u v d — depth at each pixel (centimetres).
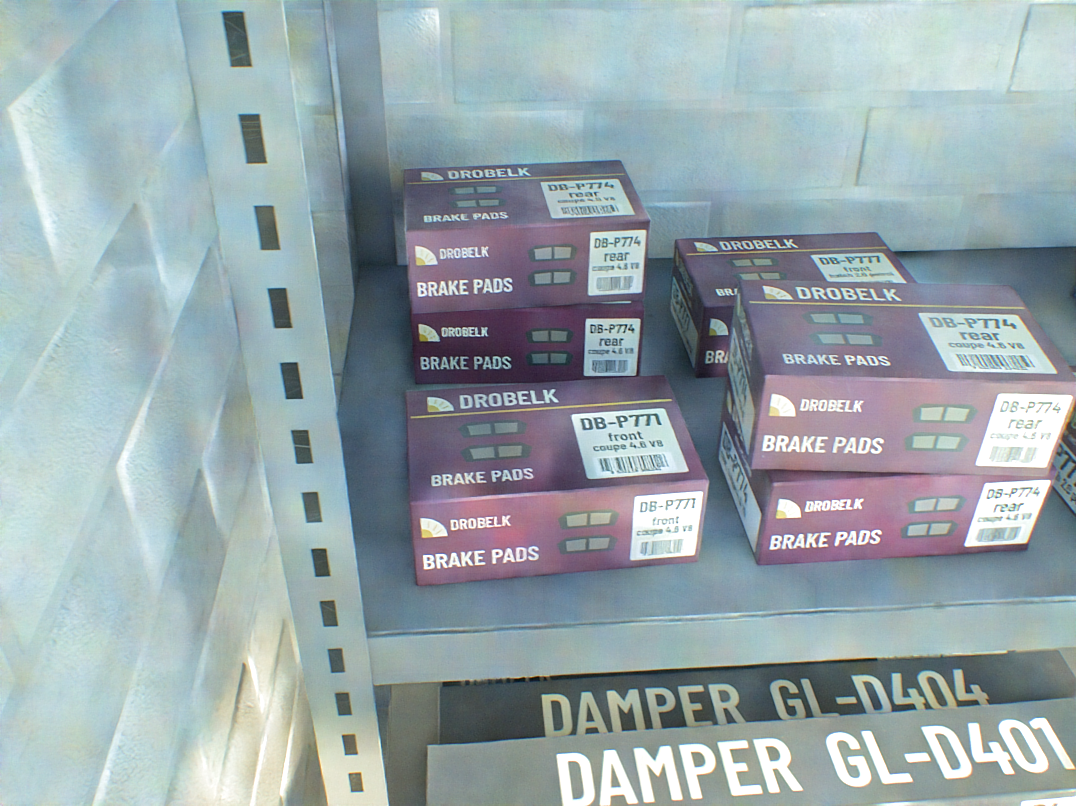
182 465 56.8
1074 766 81.1
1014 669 99.9
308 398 46.9
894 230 95.5
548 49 83.5
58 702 39.0
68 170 42.0
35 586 37.5
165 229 55.2
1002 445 57.0
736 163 90.5
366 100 84.1
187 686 56.1
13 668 36.0
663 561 61.0
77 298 43.1
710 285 76.4
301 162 40.4
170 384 55.1
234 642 67.4
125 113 49.4
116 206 48.4
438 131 86.8
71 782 40.0
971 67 87.0
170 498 54.3
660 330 83.6
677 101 87.1
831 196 93.4
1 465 35.1
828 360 56.1
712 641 59.0
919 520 60.2
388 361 79.5
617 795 78.7
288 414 47.3
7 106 37.2
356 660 57.3
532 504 57.1
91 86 44.9
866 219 94.7
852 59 85.9
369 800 65.0
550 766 80.8
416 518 56.6
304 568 53.0
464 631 57.2
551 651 58.5
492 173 77.1
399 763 100.5
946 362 56.0
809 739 83.0
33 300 38.3
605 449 60.0
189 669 56.6
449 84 84.9
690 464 58.9
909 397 55.3
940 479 58.4
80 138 43.4
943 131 90.1
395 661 58.0
